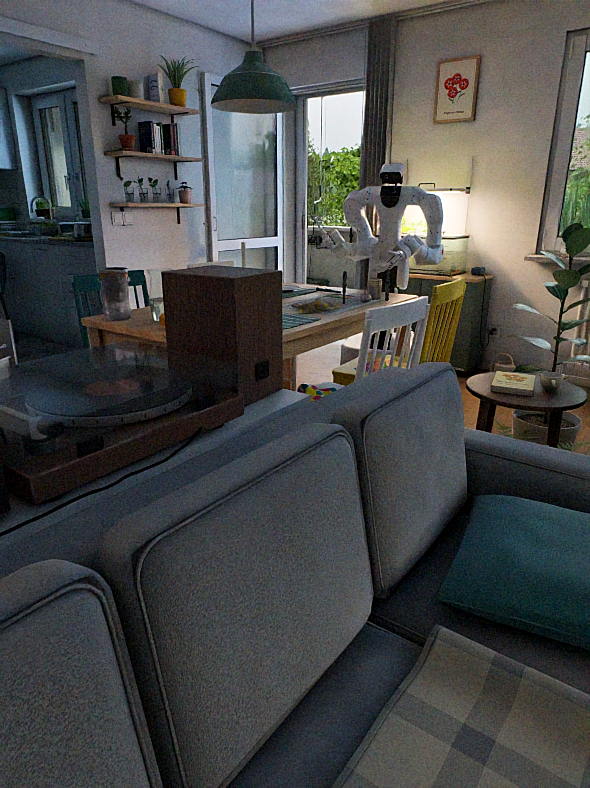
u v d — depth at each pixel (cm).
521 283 391.5
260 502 75.9
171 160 402.6
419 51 391.1
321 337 223.2
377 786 72.7
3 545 73.1
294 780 75.4
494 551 107.2
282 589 77.8
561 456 135.8
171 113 398.9
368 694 87.7
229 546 70.0
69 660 53.3
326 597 86.5
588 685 91.1
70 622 54.4
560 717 81.5
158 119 394.8
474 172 390.6
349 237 652.7
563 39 339.5
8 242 493.6
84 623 55.4
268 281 117.2
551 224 372.0
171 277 116.4
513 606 97.8
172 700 66.0
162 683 65.1
